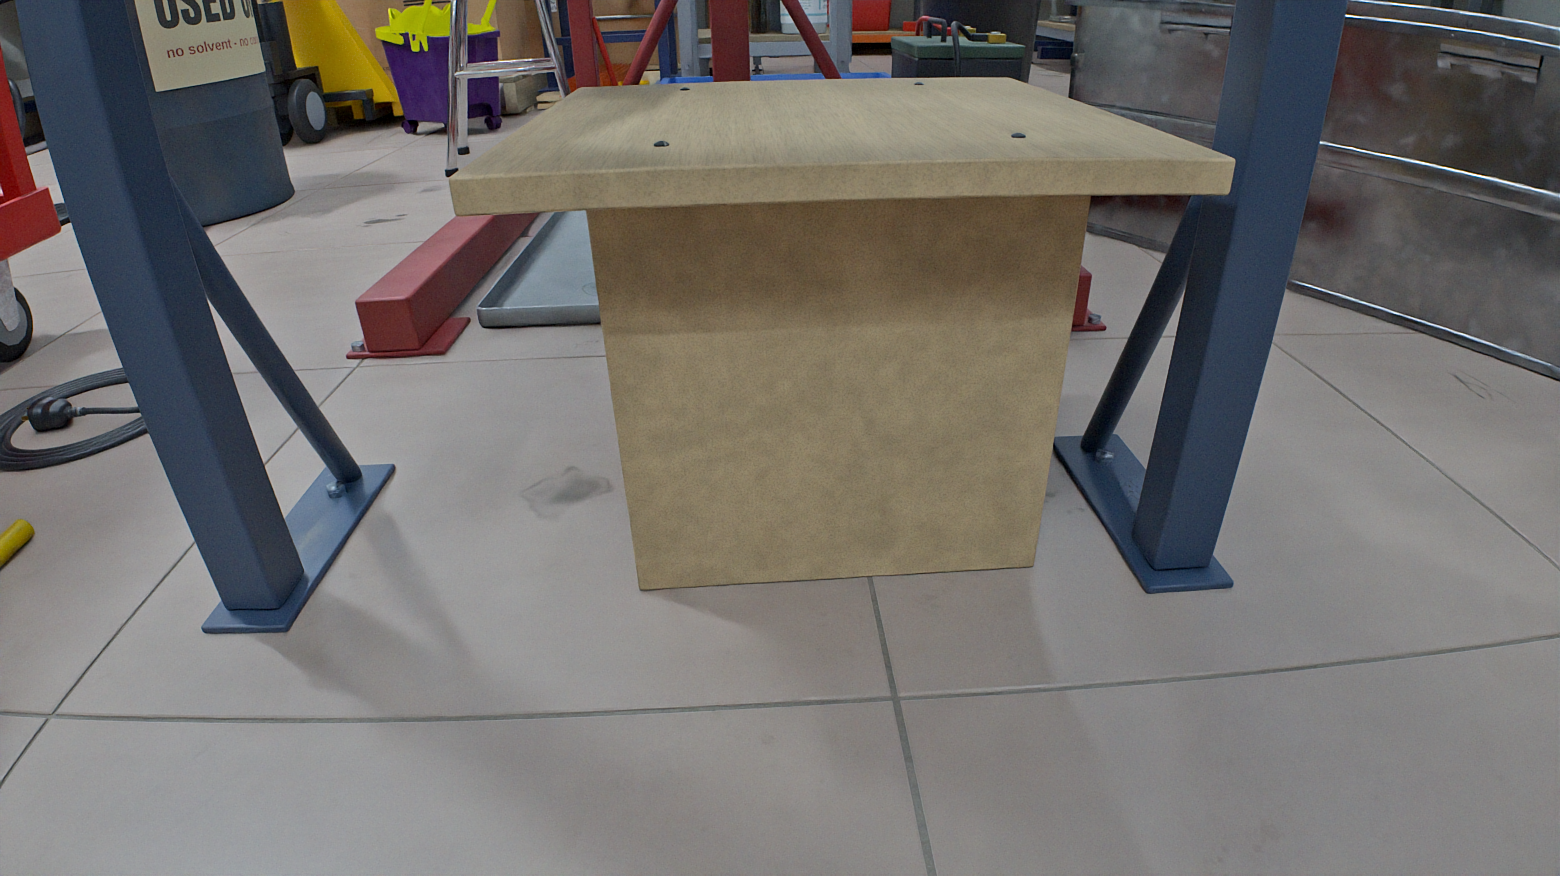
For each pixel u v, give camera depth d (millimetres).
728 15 1470
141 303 400
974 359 466
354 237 1314
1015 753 414
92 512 613
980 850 367
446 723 434
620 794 396
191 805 381
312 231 1364
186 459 447
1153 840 367
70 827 363
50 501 627
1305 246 993
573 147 406
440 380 817
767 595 524
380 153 2036
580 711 443
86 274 1218
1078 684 455
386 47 2152
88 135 357
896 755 415
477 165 373
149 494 636
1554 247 764
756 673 465
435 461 677
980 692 453
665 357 451
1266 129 392
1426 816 366
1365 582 522
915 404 477
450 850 367
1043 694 448
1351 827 365
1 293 868
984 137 414
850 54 3416
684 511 501
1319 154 937
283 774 401
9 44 3192
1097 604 512
